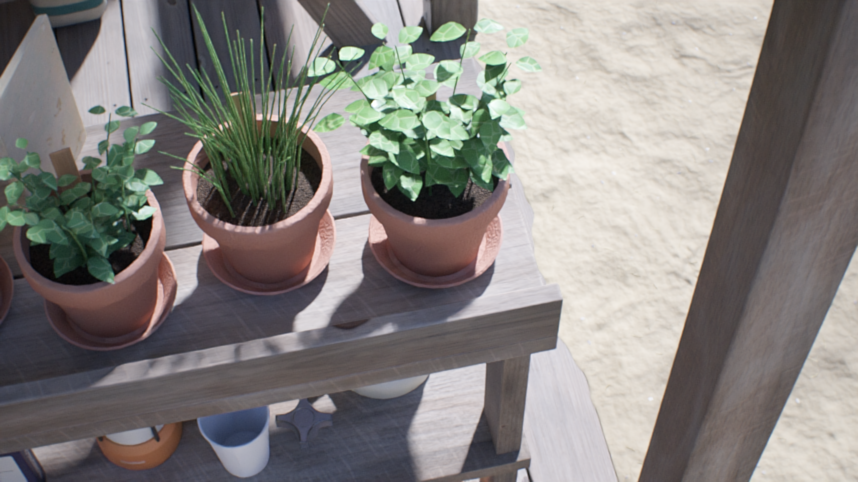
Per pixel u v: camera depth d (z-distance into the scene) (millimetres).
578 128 2582
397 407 1716
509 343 1404
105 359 1403
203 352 1326
